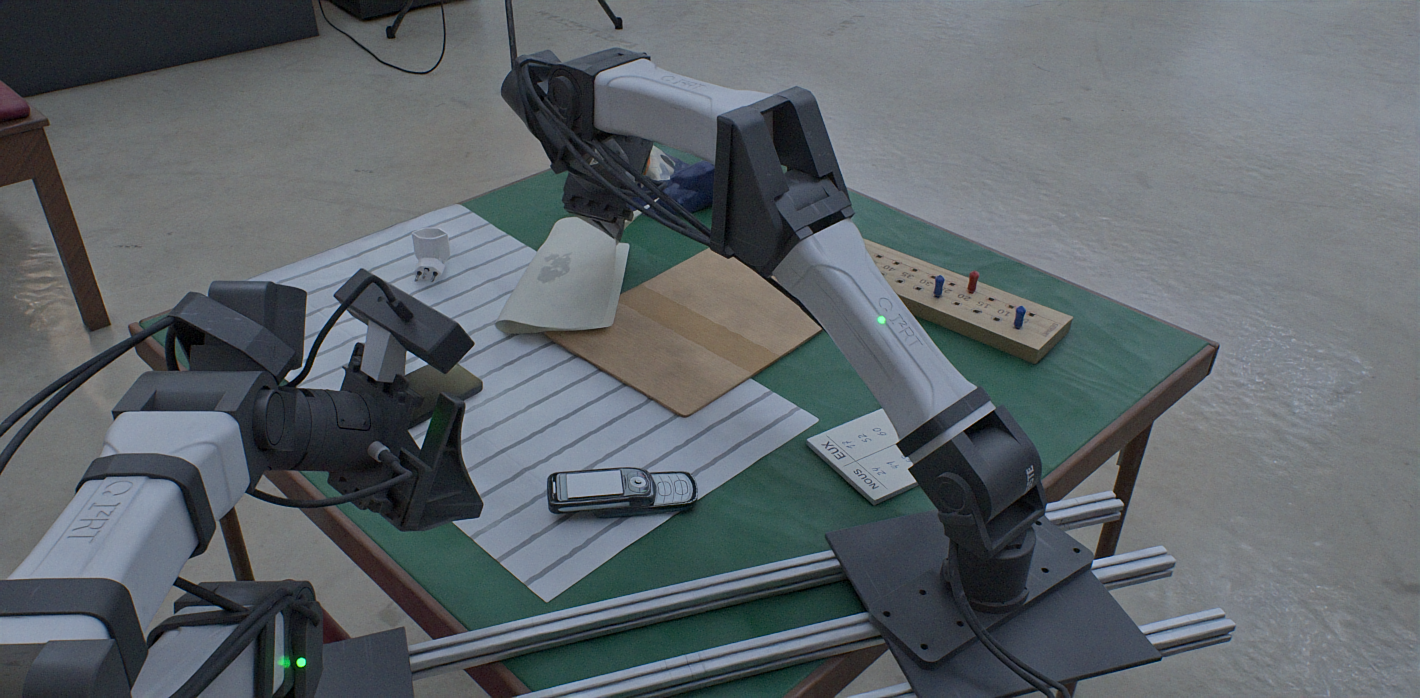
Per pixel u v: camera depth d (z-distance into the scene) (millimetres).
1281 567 2031
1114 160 3341
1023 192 3176
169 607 1924
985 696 881
